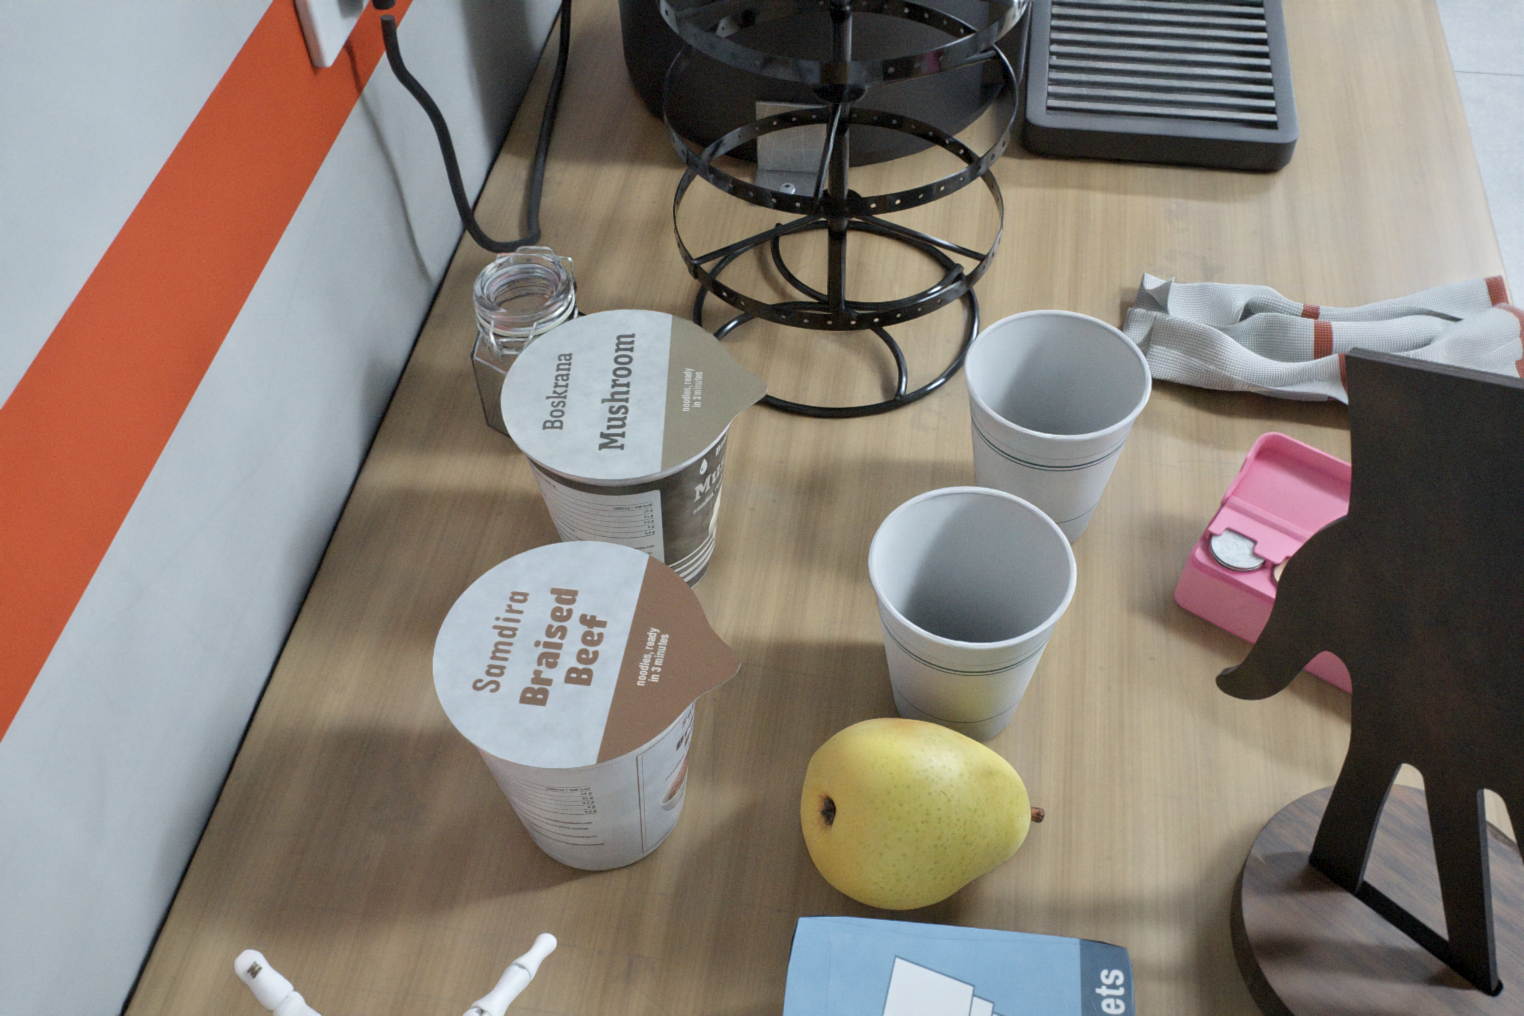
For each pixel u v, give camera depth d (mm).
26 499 479
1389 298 806
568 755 508
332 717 647
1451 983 539
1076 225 851
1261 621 650
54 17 470
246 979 467
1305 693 645
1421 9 987
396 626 678
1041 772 622
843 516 715
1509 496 410
